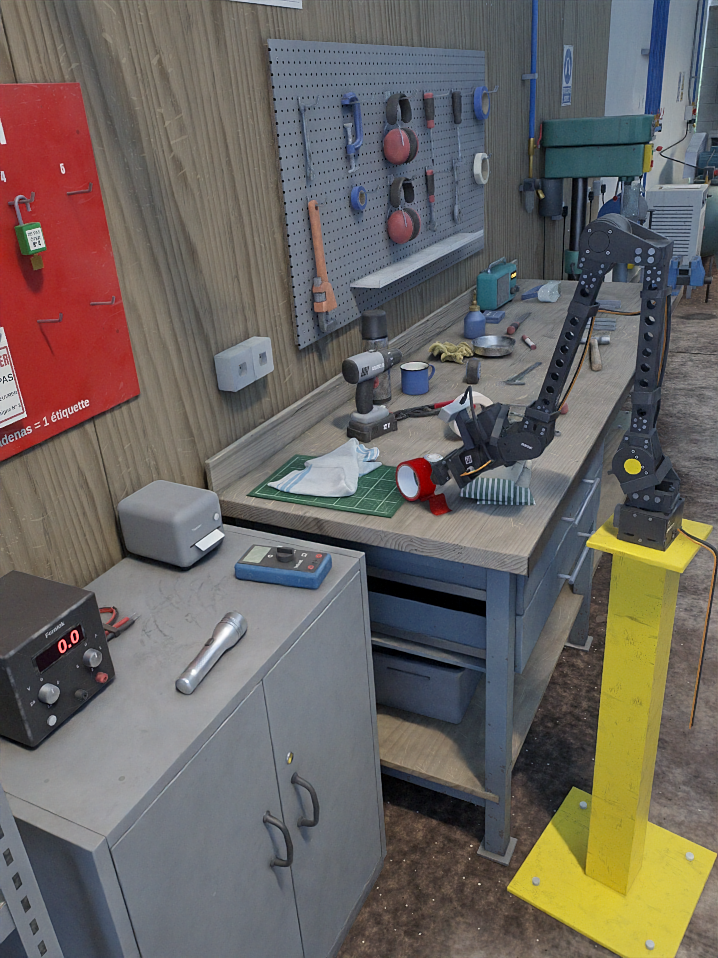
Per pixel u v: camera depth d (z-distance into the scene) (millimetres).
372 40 2235
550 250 4326
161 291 1608
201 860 1182
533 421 1478
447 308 2960
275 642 1311
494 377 2454
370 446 2027
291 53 1854
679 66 7858
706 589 2905
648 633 1506
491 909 1823
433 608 1793
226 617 1310
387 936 1780
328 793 1563
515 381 2387
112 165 1444
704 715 2333
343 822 1653
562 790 2118
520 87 3466
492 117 3203
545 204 3928
